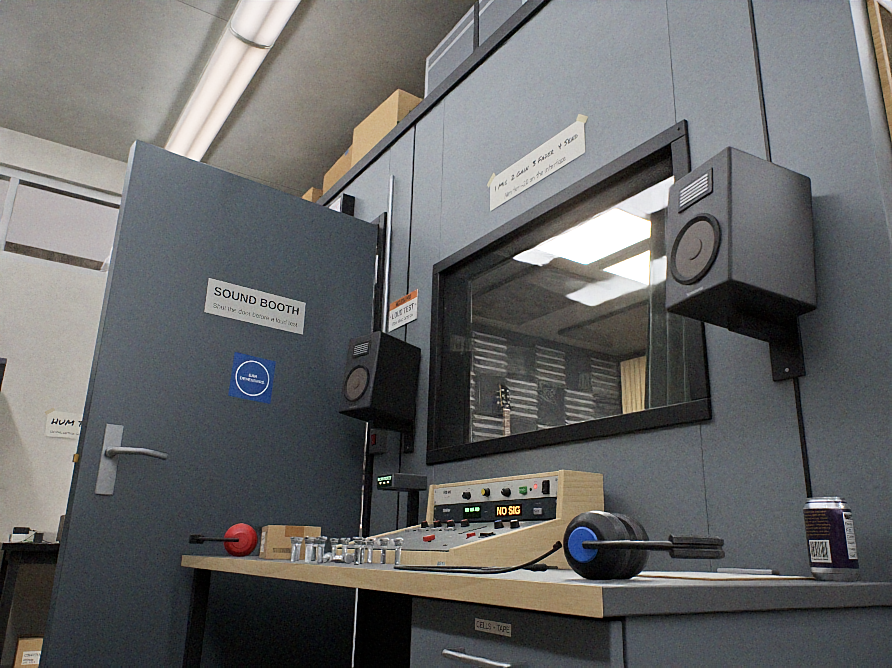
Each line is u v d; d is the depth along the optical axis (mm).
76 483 1975
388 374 2274
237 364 2352
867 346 1166
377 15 2920
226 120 3667
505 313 4763
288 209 2607
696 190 1257
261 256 2495
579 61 1959
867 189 1214
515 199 2099
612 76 1830
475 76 2437
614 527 872
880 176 1203
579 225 2018
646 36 1750
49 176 3869
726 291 1158
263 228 2523
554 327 5163
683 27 1649
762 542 1257
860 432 1151
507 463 1904
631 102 1752
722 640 812
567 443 1723
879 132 1244
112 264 2189
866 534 1115
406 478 2082
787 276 1176
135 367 2141
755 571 1162
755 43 1463
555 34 2080
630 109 1750
